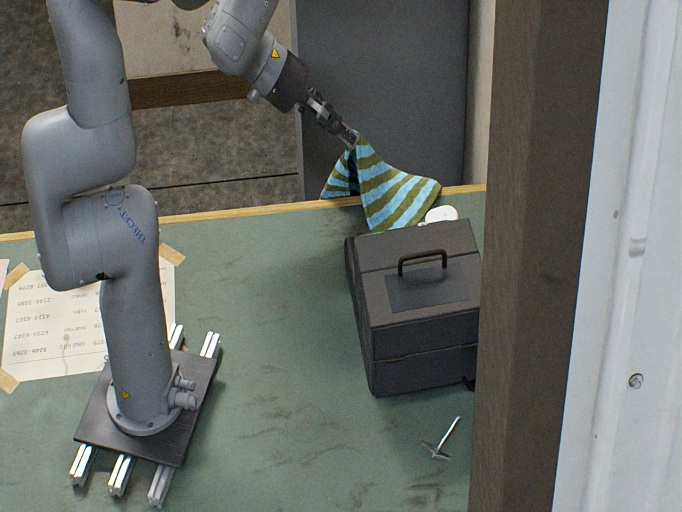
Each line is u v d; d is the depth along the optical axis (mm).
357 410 1815
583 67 1045
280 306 1957
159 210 3606
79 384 1864
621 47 1068
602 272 1215
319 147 2781
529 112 1071
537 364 1242
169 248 2049
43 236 1549
